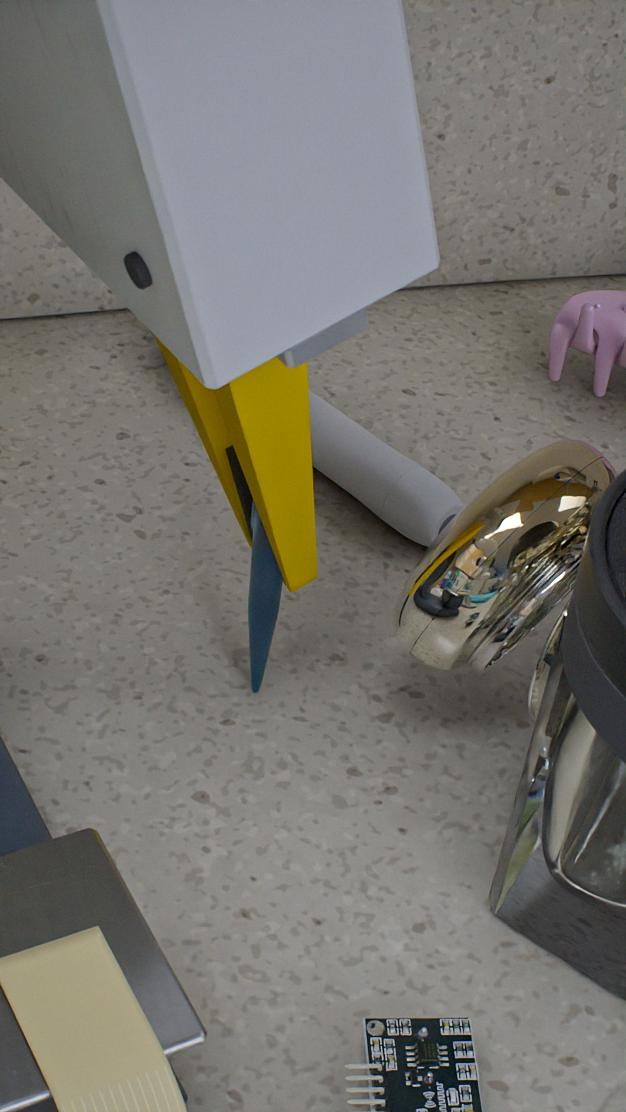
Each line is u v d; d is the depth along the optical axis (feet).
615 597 0.828
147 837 1.164
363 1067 0.975
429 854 1.175
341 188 0.810
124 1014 0.848
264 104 0.755
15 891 0.906
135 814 1.179
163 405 1.552
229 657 1.308
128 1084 0.820
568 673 0.888
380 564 1.408
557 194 1.706
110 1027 0.841
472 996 1.085
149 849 1.156
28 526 1.405
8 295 1.611
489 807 1.213
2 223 1.556
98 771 1.206
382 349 1.655
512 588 1.077
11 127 0.922
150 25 0.697
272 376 0.998
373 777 1.226
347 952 1.104
